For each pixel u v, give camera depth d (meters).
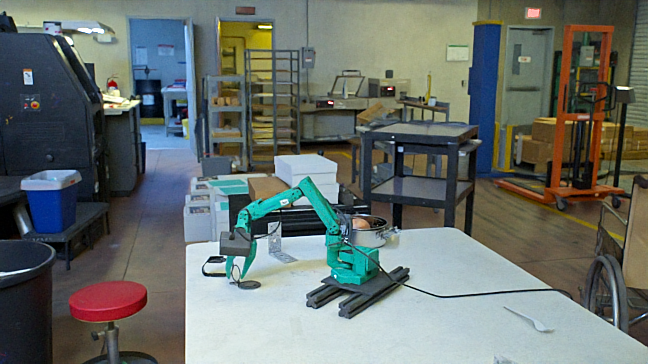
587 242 4.807
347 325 1.172
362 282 1.296
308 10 9.817
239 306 1.259
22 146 4.751
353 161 7.020
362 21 10.076
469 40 10.620
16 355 2.175
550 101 11.214
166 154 9.127
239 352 1.060
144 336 3.104
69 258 4.227
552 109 11.193
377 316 1.215
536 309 1.256
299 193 1.303
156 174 7.519
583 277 4.017
